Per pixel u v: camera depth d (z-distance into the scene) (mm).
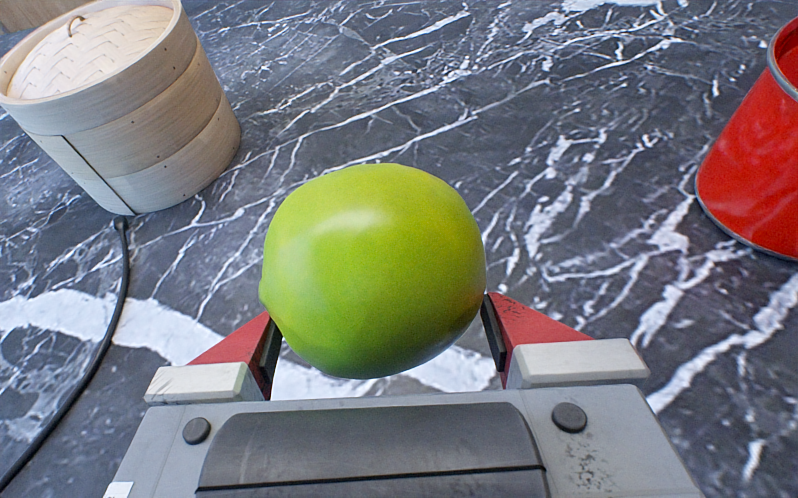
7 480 306
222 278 375
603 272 304
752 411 239
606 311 288
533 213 345
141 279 395
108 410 325
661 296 286
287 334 114
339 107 482
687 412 245
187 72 382
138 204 436
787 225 259
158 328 359
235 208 423
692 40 422
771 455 226
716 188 292
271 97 523
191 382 107
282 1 672
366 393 291
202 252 398
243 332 129
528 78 442
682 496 65
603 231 323
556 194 351
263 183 436
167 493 79
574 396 81
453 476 60
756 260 286
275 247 105
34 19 1019
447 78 470
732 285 280
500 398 83
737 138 270
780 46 252
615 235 319
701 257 295
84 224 459
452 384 282
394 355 104
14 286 426
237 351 120
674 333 271
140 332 361
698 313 275
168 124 384
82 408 331
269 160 455
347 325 97
